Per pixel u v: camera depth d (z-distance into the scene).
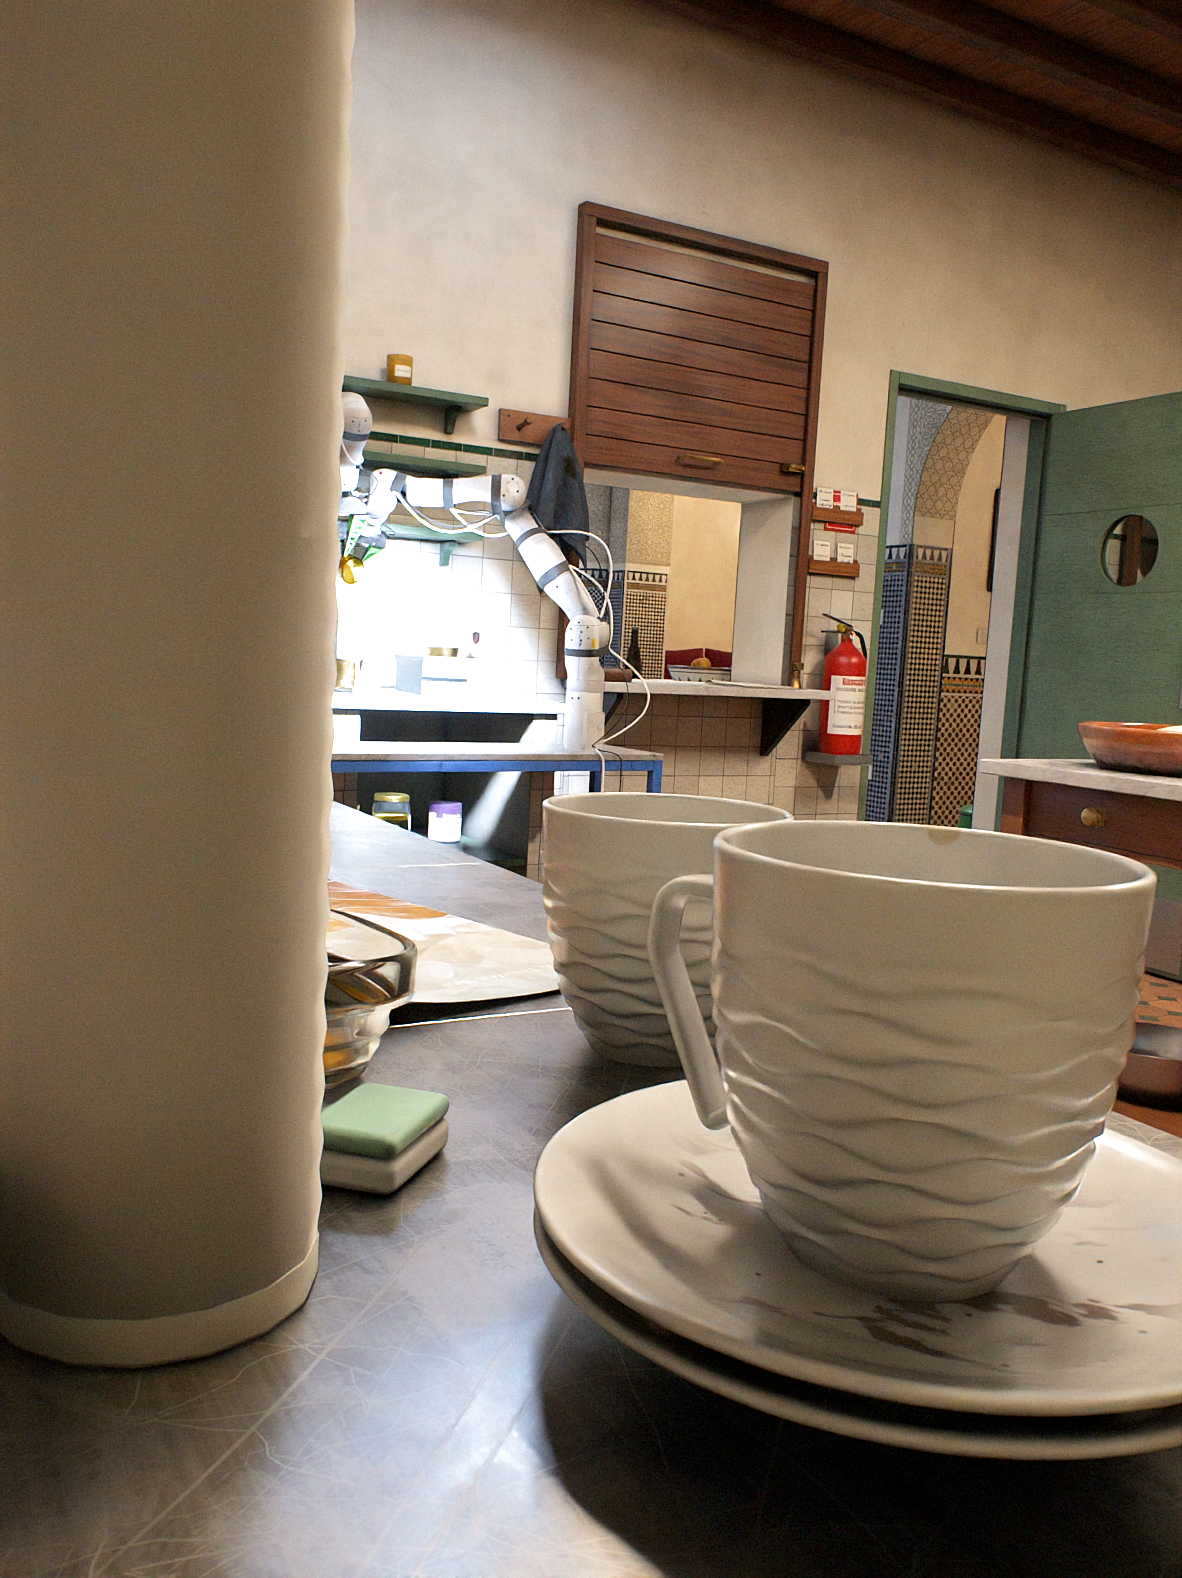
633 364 3.978
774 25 3.863
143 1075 0.220
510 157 3.731
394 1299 0.256
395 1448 0.208
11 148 0.206
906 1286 0.234
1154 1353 0.213
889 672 7.109
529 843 3.369
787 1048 0.226
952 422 6.754
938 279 4.571
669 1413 0.222
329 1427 0.213
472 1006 0.467
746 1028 0.236
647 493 10.301
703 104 4.020
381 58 3.514
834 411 4.419
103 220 0.203
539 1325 0.249
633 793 0.460
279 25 0.210
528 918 0.626
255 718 0.223
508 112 3.711
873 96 4.333
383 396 3.589
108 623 0.211
